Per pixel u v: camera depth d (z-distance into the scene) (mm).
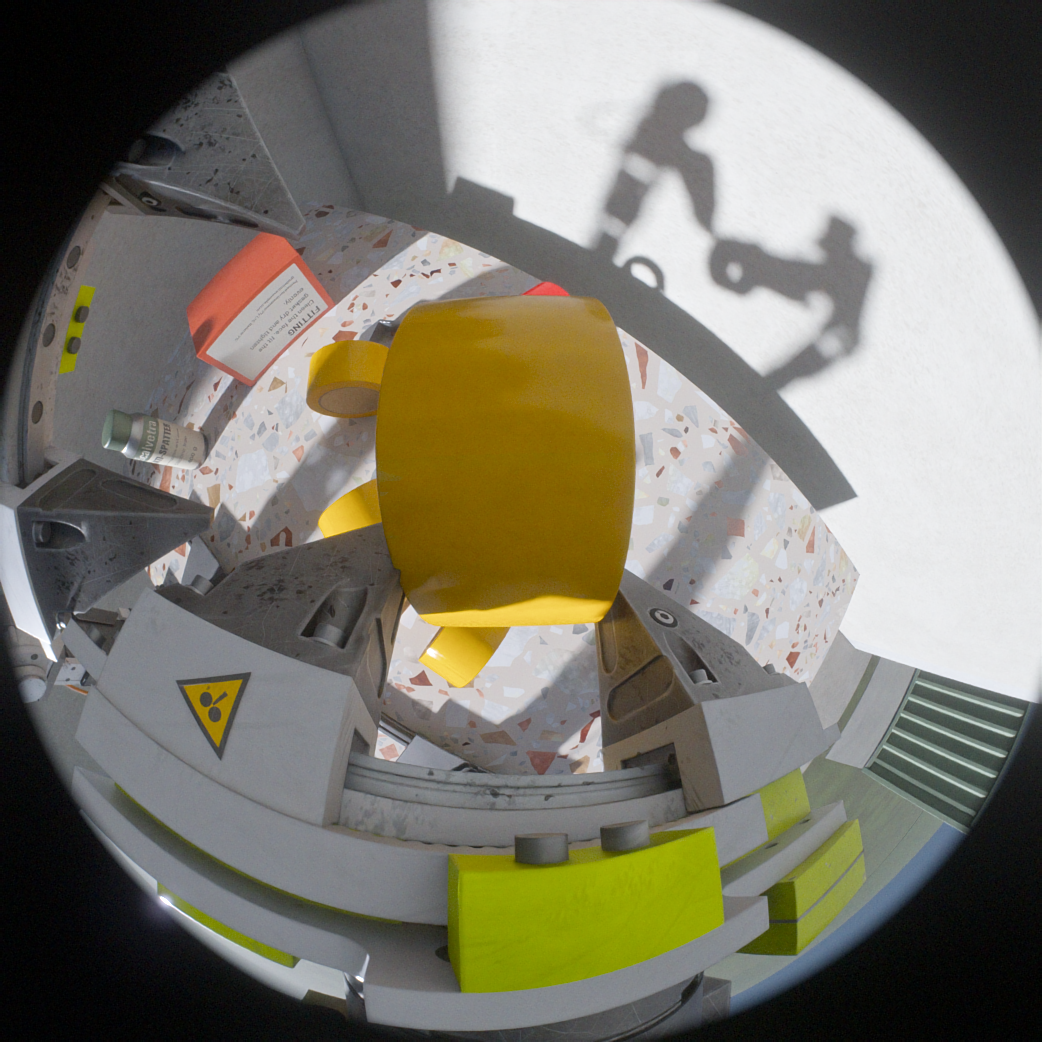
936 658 580
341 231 377
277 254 242
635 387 405
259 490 358
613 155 271
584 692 385
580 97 182
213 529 347
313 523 365
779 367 470
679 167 242
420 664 370
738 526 411
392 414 56
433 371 57
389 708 363
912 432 298
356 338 376
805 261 253
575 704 384
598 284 583
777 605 415
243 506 354
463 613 76
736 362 544
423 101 223
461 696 373
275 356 356
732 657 64
